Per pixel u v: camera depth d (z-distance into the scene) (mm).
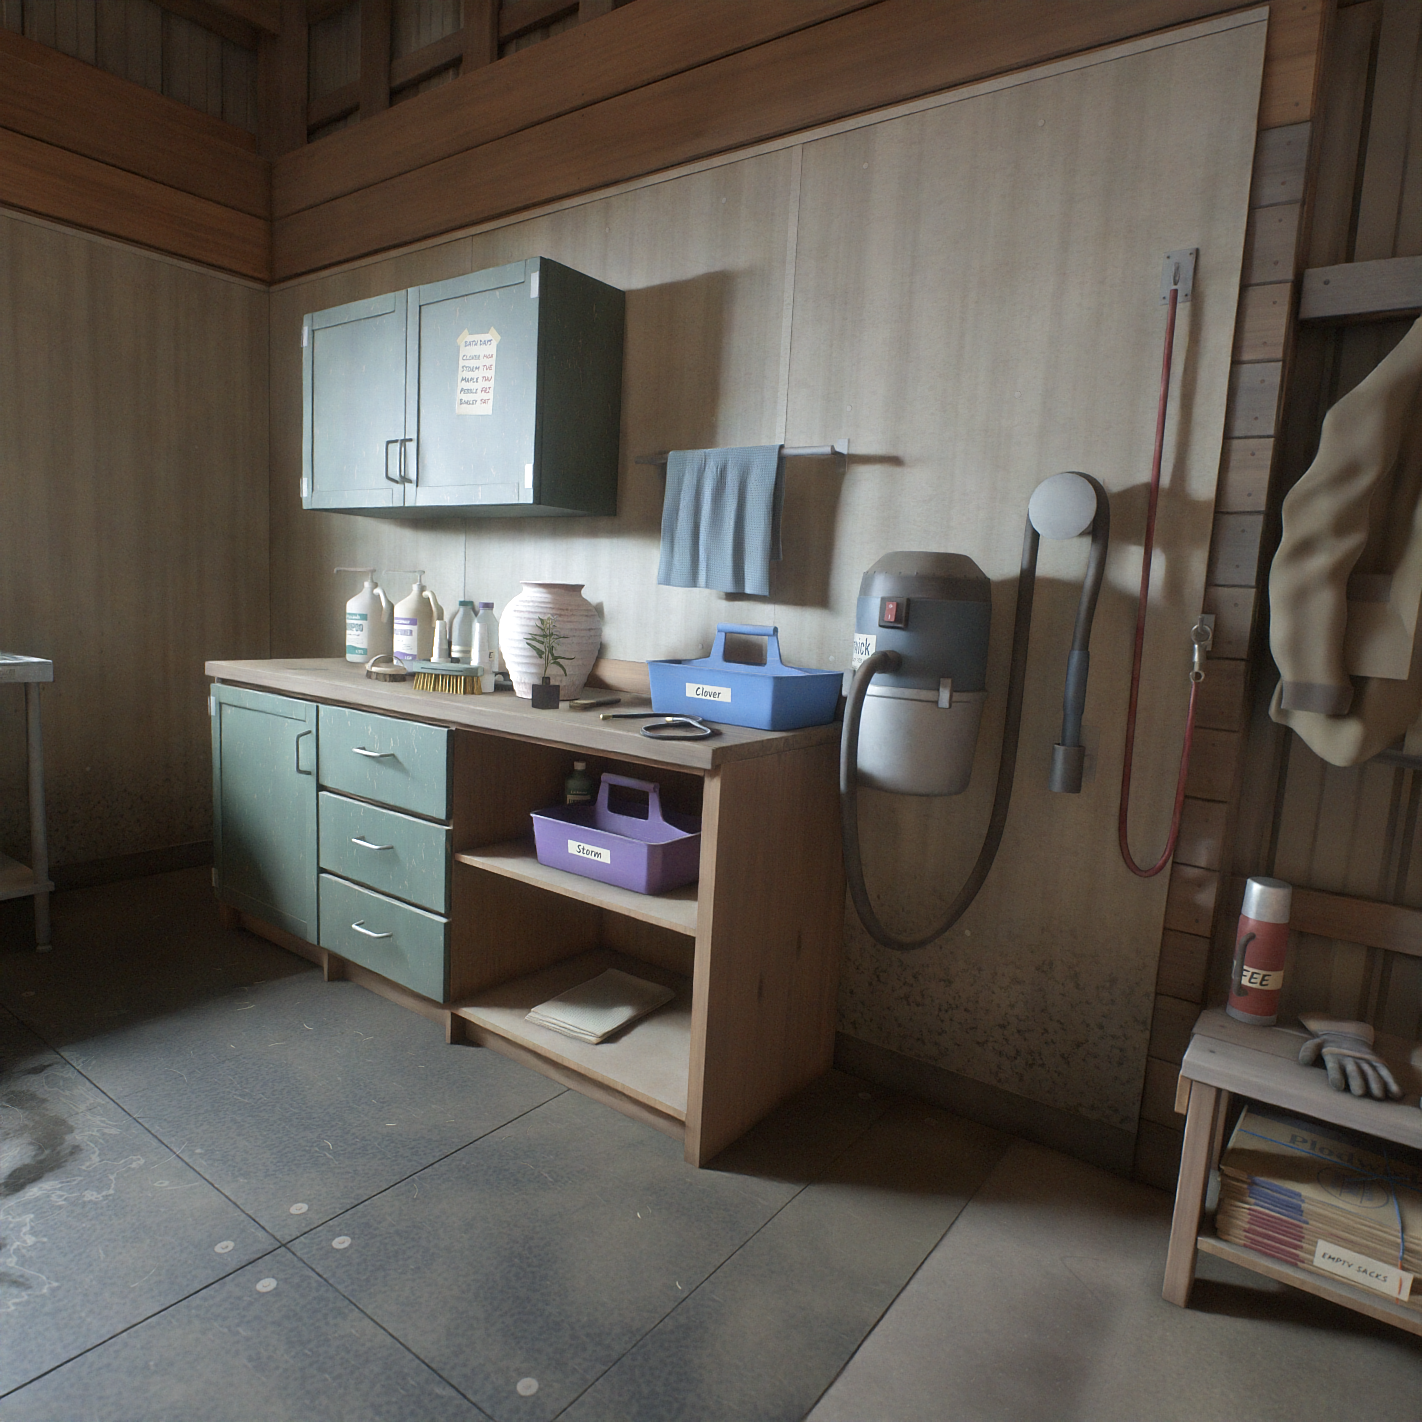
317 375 2971
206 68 3591
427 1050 2357
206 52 3583
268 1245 1634
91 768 3372
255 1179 1812
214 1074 2184
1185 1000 1901
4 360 3011
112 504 3322
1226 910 1997
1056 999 2041
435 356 2623
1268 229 1708
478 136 2925
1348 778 1880
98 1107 2020
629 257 2590
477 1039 2407
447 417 2611
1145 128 1807
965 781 1953
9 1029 2333
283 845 2772
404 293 2674
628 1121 2089
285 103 3679
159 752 3557
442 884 2328
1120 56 1819
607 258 2637
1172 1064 1920
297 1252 1621
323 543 3578
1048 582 1985
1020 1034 2095
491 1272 1602
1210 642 1807
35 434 3107
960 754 1915
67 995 2538
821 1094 2249
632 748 1906
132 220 3266
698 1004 1895
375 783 2465
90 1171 1803
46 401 3120
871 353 2185
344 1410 1314
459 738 2300
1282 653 1630
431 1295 1541
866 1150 2025
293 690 2652
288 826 2747
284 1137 1955
